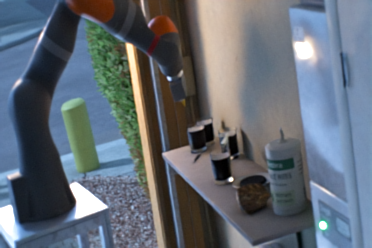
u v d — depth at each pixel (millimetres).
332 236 2204
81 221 3108
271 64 2891
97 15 3100
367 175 1765
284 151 2626
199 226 4089
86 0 3056
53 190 3180
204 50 3719
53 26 3128
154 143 3989
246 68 3174
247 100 3237
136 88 4083
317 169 2227
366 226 1819
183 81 3421
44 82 3204
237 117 3412
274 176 2662
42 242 3055
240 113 3360
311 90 2165
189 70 3947
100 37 5797
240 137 3423
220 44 3456
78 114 7598
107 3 3108
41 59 3135
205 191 3072
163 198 4036
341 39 1766
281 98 2856
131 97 5667
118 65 5633
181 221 4060
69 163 8133
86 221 3119
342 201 2105
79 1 3056
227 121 3568
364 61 1679
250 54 3096
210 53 3632
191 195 4056
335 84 1841
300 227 2578
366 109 1711
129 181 7155
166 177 3979
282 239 3133
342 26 1749
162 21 3284
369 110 1698
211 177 3214
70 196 3245
